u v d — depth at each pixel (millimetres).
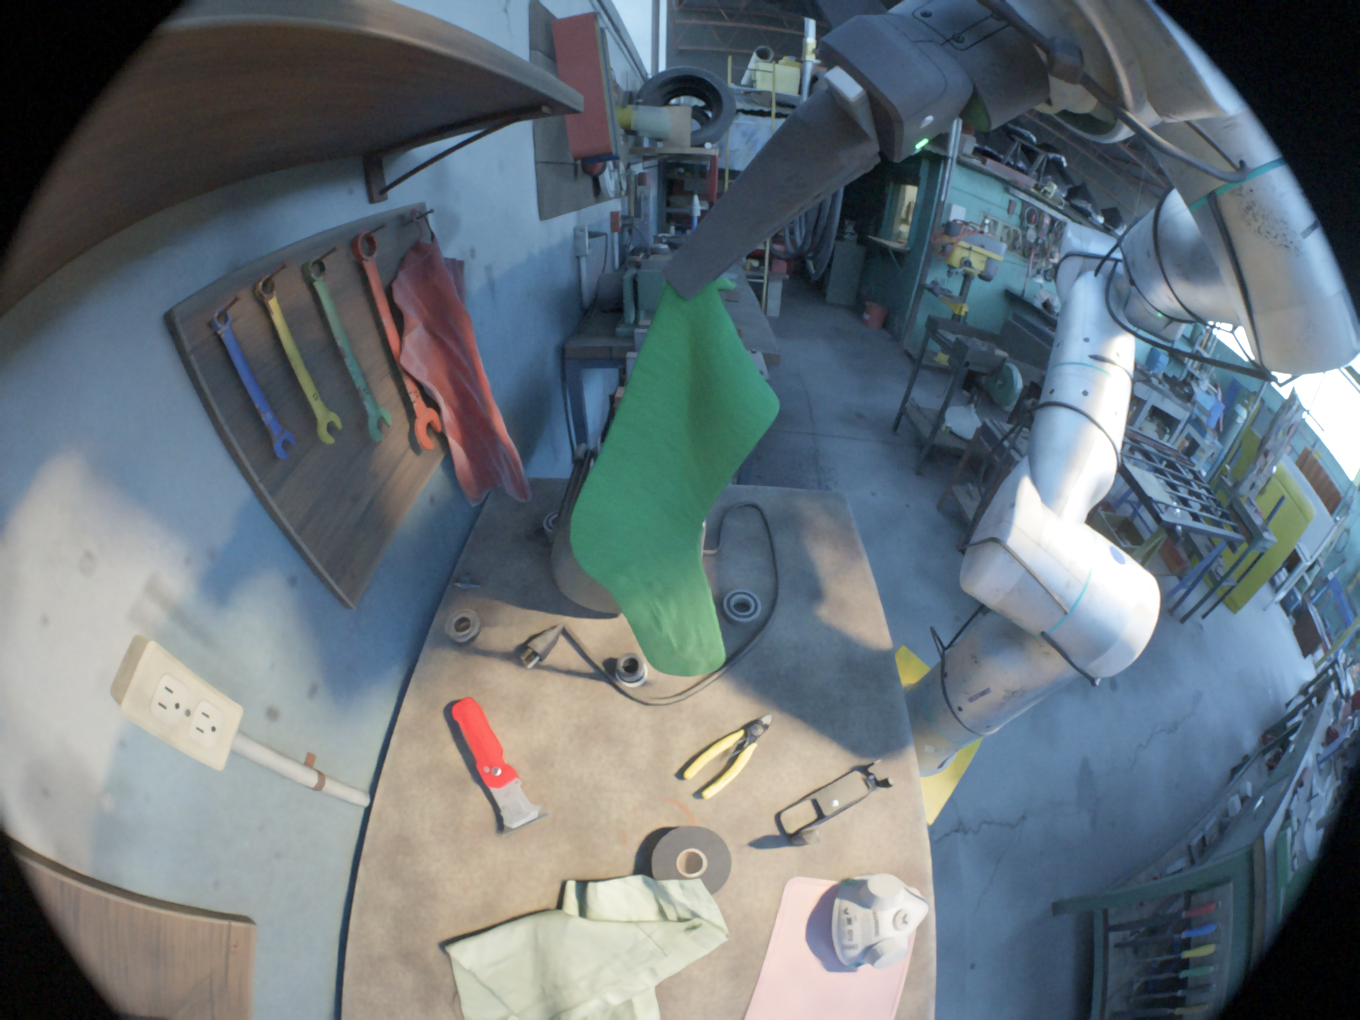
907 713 460
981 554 310
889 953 235
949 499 2056
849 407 2673
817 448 2312
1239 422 1718
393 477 451
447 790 391
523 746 436
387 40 63
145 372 122
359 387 345
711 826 383
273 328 229
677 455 239
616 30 903
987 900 783
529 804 379
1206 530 851
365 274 328
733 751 440
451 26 87
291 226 219
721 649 399
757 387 183
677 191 4676
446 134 273
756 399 185
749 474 1423
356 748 386
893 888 284
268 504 265
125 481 121
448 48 96
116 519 116
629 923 295
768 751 439
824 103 73
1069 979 445
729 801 401
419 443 471
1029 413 331
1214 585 1114
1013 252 2699
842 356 3315
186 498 182
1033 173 2352
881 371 3166
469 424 590
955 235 2400
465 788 396
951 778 492
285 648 296
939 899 828
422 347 455
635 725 461
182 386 161
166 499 162
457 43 99
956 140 1984
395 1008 199
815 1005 237
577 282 1241
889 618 1547
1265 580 977
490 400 527
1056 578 255
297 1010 131
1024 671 317
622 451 225
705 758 424
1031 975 530
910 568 1721
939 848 944
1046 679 295
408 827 354
